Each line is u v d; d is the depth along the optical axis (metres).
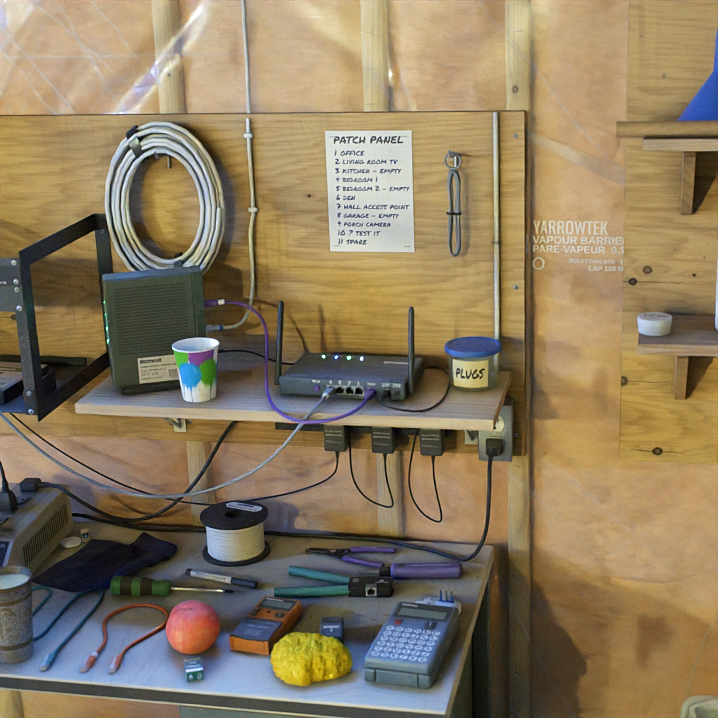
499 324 2.356
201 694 2.031
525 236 2.321
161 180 2.415
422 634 2.089
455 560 2.420
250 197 2.389
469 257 2.338
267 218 2.394
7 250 2.520
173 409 2.231
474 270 2.343
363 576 2.326
